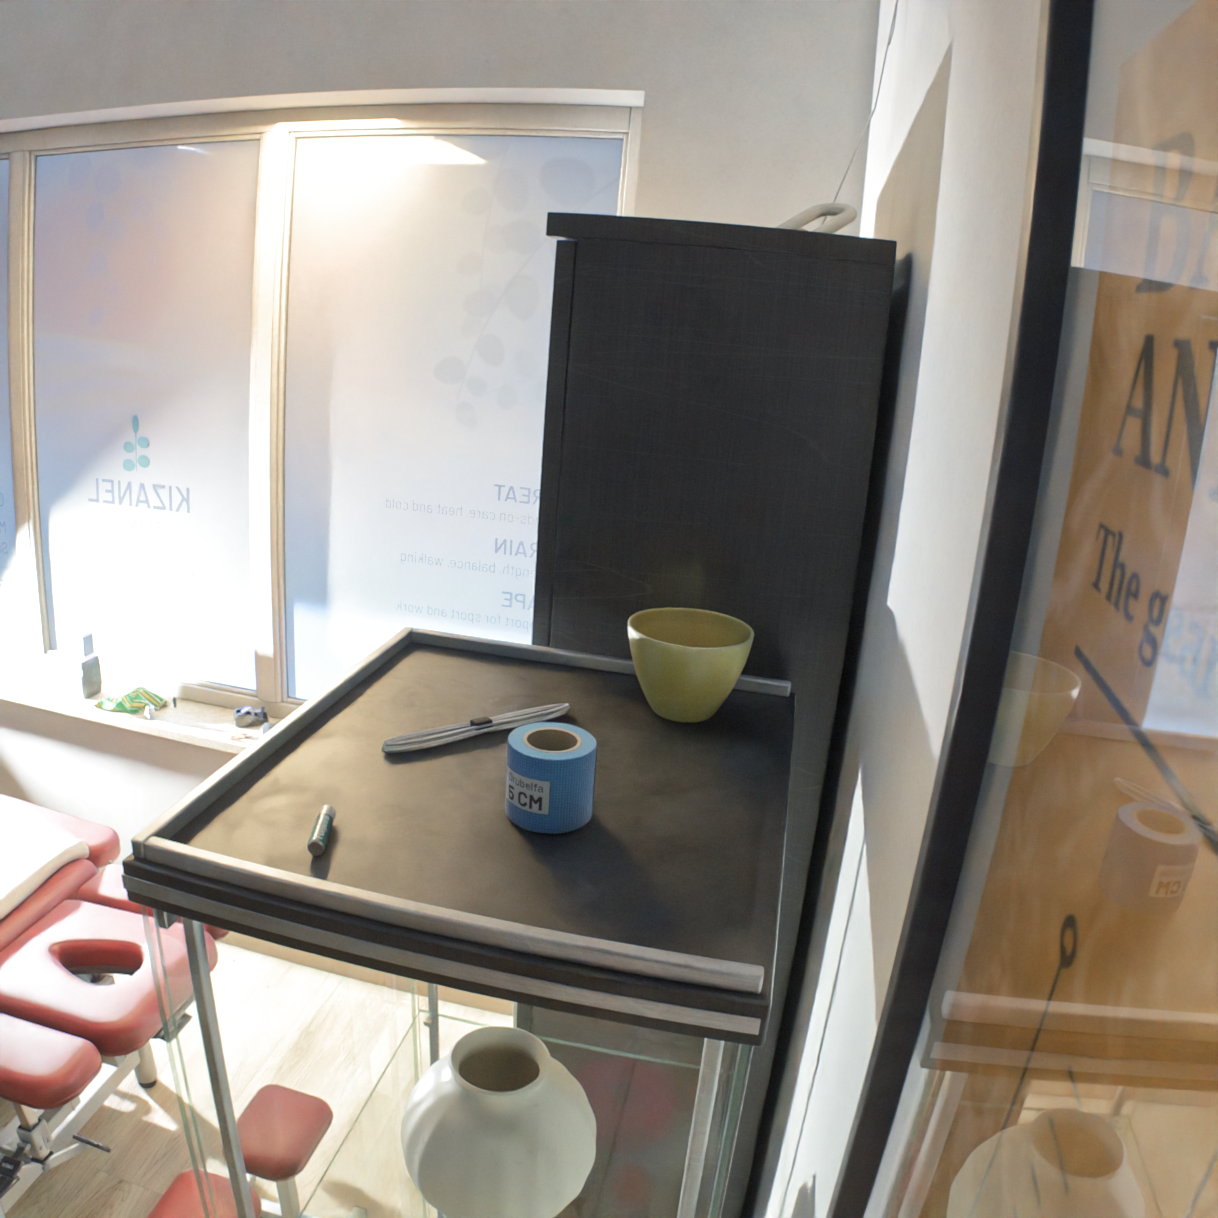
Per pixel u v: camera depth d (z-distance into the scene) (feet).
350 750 2.212
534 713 2.446
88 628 9.440
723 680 2.470
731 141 6.589
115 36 7.093
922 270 2.306
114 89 7.222
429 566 8.548
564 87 6.674
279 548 8.712
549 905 1.707
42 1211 5.896
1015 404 0.831
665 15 6.412
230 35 6.945
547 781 1.909
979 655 0.897
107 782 9.128
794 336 2.678
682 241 2.661
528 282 7.743
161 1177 6.419
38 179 8.230
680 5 6.375
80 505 9.069
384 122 7.491
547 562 2.985
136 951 5.892
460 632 8.662
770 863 1.907
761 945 1.641
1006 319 1.217
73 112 7.336
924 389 2.057
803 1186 2.083
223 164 7.894
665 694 2.484
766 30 6.327
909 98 3.095
